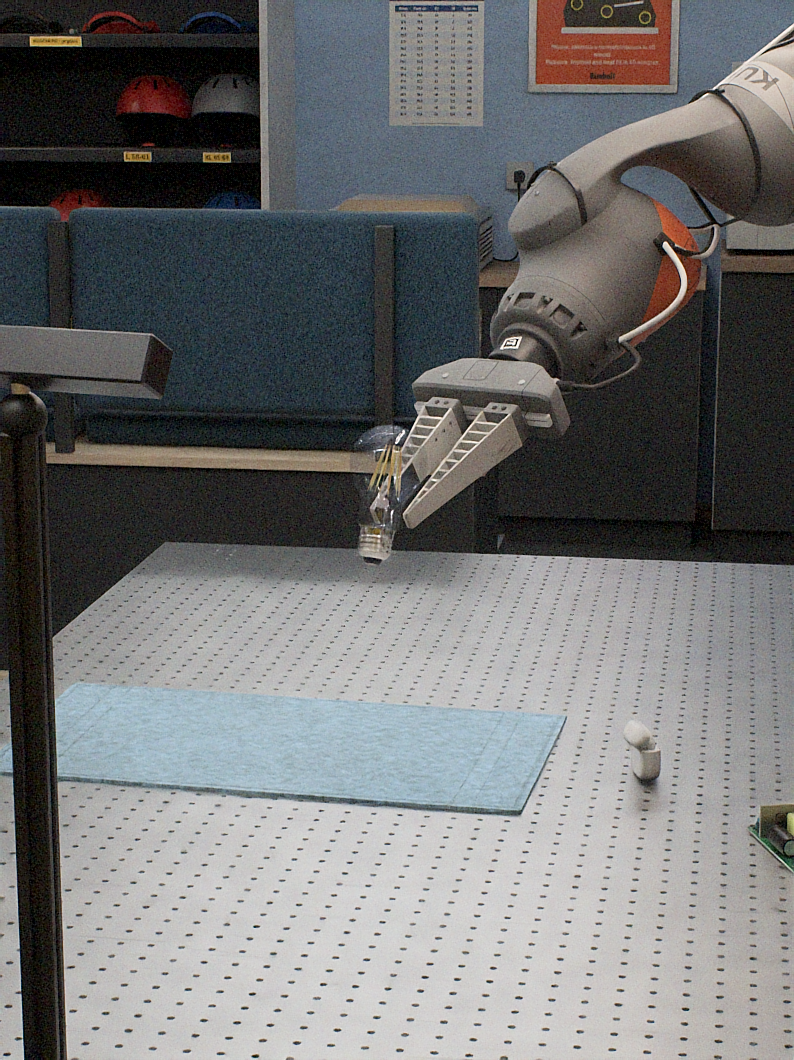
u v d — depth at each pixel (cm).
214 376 364.4
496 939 174.7
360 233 355.6
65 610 376.9
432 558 304.6
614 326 177.7
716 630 267.3
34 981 124.1
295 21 683.6
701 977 167.6
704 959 170.9
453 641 262.1
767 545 642.8
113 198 703.4
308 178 693.9
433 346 357.9
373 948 172.9
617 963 170.2
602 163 179.2
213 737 224.2
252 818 202.0
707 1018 160.6
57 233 360.9
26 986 123.9
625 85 672.1
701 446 694.5
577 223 178.0
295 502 366.7
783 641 262.4
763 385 625.7
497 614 274.6
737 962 170.4
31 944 123.4
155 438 375.2
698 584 290.1
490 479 388.4
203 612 275.3
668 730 228.2
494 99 680.0
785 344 622.3
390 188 690.8
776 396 625.9
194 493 368.9
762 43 664.7
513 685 244.1
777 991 165.2
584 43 671.7
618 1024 159.6
